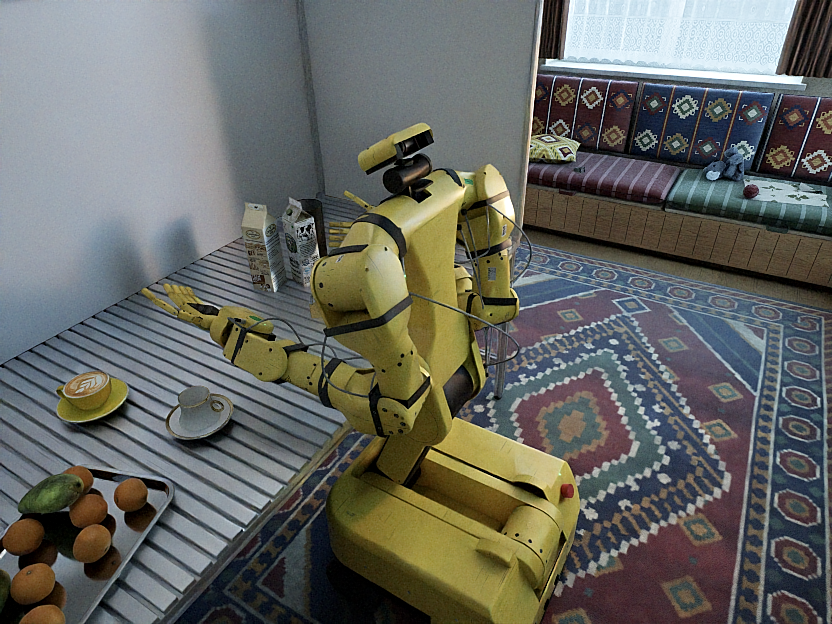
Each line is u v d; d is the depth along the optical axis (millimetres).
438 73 1801
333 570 1557
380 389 1034
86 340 1481
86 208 1484
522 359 2552
